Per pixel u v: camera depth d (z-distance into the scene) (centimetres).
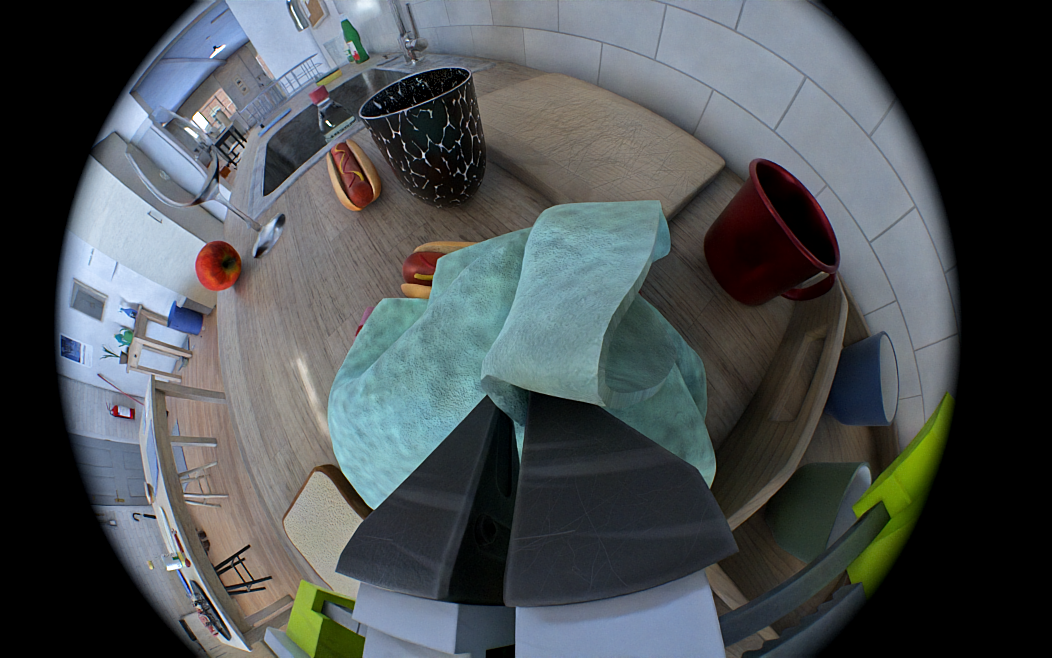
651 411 7.7
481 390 9.3
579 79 22.6
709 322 14.5
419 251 15.3
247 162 36.8
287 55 70.3
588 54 20.0
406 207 20.0
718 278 14.7
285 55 69.1
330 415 11.0
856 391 6.3
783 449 7.0
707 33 8.1
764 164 9.2
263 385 16.7
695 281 15.5
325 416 15.4
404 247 18.6
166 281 81.8
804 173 10.7
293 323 18.1
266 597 66.5
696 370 11.3
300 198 23.7
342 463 11.5
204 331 142.9
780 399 9.8
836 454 8.4
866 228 6.5
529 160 17.8
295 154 48.1
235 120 330.1
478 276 10.9
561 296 5.7
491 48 28.5
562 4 14.6
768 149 12.8
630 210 8.6
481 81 27.4
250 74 252.3
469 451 5.0
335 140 26.9
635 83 19.5
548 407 5.4
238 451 105.3
